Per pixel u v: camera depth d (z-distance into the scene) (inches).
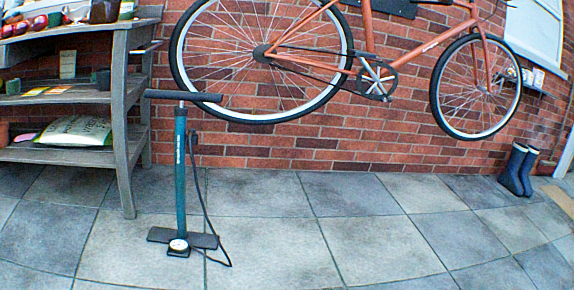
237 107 62.18
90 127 46.27
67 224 43.41
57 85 43.12
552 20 60.36
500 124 59.14
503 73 65.74
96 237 42.58
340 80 49.24
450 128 57.51
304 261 45.45
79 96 38.37
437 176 77.86
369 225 55.54
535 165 86.32
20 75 49.11
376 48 59.32
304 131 67.03
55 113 55.75
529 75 61.93
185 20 40.73
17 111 53.12
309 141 68.44
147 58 51.92
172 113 60.72
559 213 64.51
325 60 59.50
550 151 84.63
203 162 67.45
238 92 60.59
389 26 57.01
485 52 47.61
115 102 38.15
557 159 87.45
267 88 61.00
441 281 42.45
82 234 42.31
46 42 42.44
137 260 40.31
